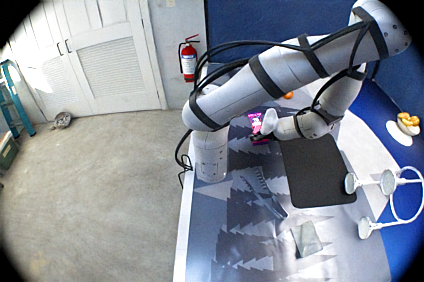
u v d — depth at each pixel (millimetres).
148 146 1793
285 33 1085
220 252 511
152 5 1258
